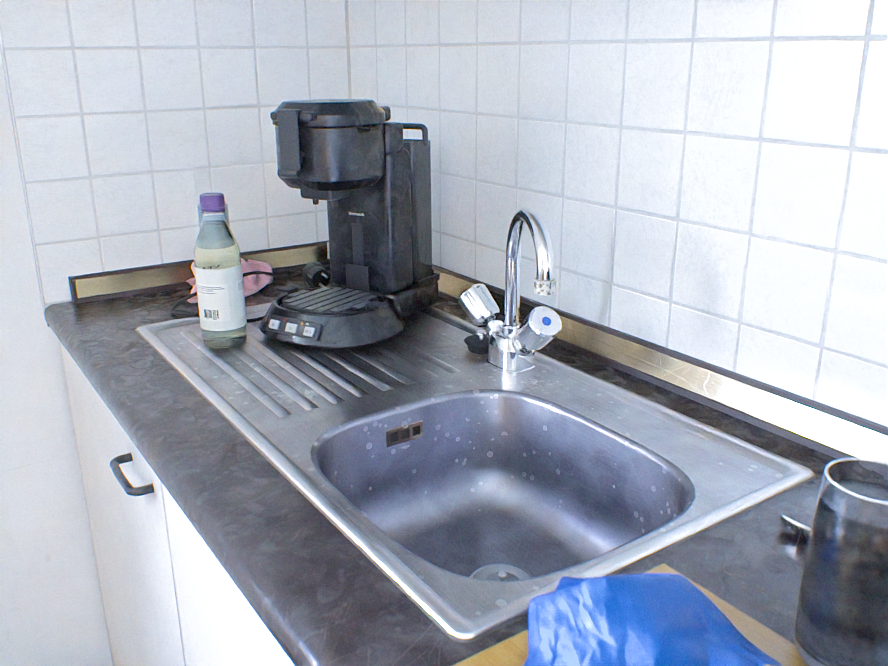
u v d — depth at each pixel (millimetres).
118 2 1321
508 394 1022
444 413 1015
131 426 944
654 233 1019
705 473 820
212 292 1138
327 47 1540
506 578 917
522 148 1197
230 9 1422
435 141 1380
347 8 1538
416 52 1378
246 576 668
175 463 841
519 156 1206
